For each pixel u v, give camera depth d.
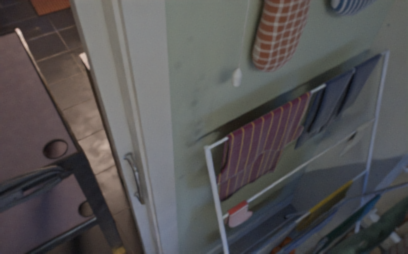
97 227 1.675
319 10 0.795
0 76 1.103
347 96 1.005
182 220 1.206
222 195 1.026
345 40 0.986
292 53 0.724
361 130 1.077
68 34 2.925
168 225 1.117
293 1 0.601
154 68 0.584
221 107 0.835
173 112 0.732
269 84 0.898
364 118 1.275
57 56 2.741
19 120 0.993
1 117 0.997
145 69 0.573
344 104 1.038
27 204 1.235
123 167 0.858
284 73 0.905
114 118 0.714
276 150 0.962
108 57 0.598
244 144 0.809
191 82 0.698
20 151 0.926
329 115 1.030
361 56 1.141
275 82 0.910
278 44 0.672
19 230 1.174
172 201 1.005
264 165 1.054
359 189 1.463
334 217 1.704
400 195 1.675
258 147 0.867
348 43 1.012
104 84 0.634
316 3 0.768
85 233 1.653
